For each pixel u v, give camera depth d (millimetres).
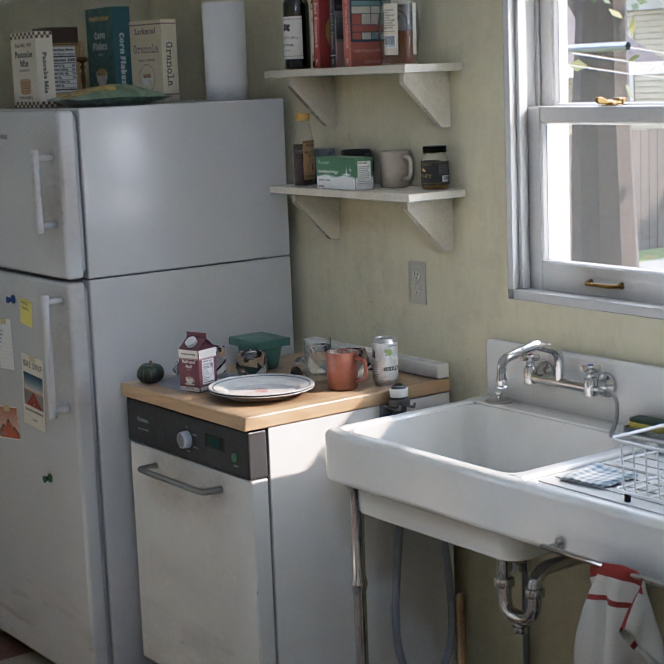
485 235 3864
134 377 4238
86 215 4095
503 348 3820
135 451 4092
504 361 3465
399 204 4127
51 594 4435
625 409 3509
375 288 4262
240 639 3773
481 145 3832
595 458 3238
